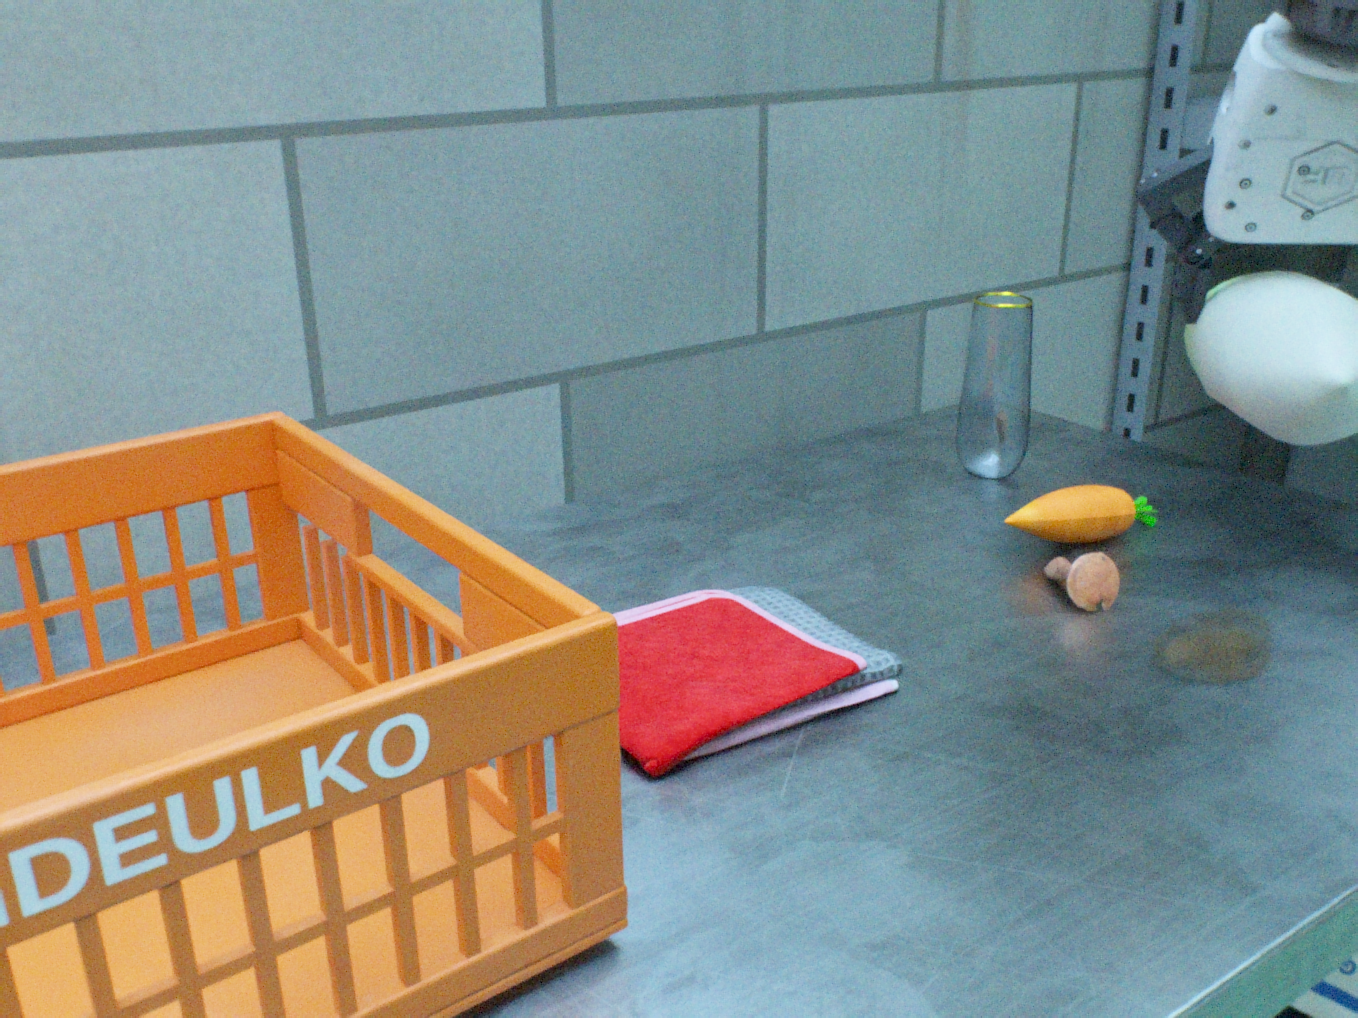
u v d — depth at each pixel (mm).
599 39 955
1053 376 1386
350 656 740
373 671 712
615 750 521
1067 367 1395
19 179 763
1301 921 568
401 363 940
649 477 1106
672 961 549
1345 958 607
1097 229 1355
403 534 984
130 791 398
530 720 488
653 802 658
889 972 542
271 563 773
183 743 687
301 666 765
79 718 713
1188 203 1433
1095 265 1371
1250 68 620
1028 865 607
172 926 423
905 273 1211
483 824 617
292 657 776
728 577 910
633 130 995
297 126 847
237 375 873
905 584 896
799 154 1095
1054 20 1225
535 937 523
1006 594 879
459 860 489
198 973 434
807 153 1100
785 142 1083
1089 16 1251
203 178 822
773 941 560
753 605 819
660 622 798
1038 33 1218
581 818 520
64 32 753
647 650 764
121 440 842
